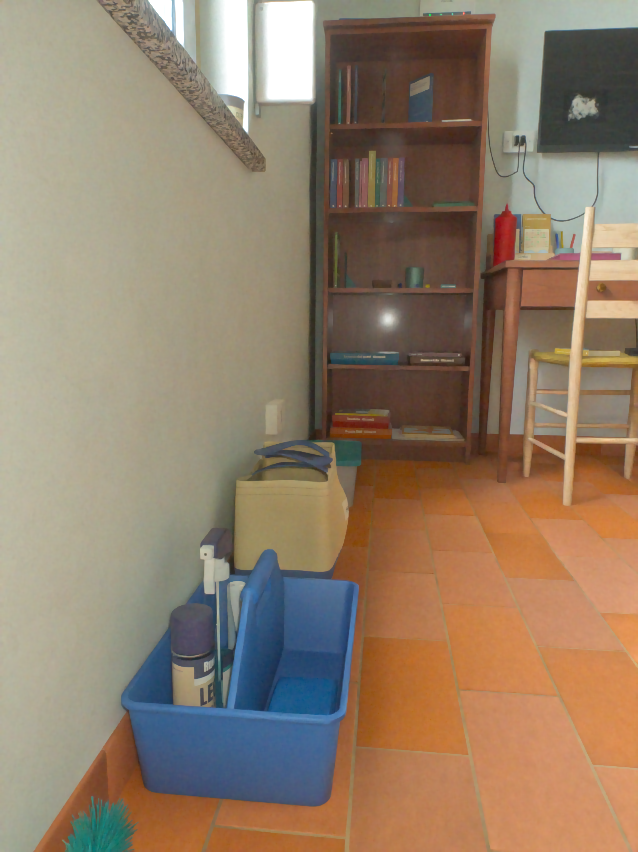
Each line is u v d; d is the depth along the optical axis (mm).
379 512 1852
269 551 926
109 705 721
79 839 565
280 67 1364
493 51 2464
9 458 515
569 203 2528
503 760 807
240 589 987
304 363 2381
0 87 491
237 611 991
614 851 669
